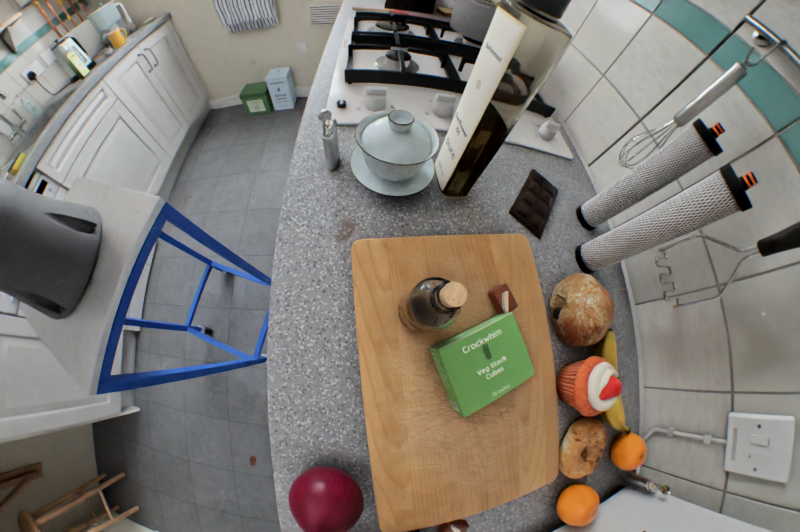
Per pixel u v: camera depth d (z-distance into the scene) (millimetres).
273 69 1287
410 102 345
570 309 225
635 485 156
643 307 255
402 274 235
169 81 924
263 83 1366
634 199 213
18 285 112
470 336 194
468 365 186
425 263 240
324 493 139
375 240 243
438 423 194
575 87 335
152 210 272
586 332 209
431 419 194
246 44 1067
